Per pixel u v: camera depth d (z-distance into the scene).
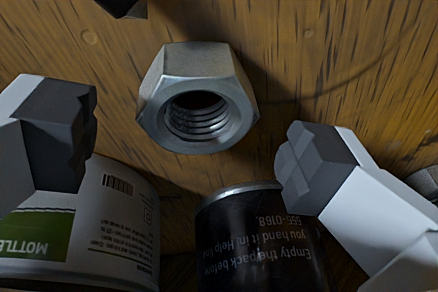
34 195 0.084
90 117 0.058
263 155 0.118
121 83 0.082
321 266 0.114
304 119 0.103
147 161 0.113
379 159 0.131
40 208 0.082
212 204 0.134
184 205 0.145
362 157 0.061
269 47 0.078
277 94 0.092
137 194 0.110
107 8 0.053
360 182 0.057
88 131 0.060
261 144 0.112
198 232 0.136
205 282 0.118
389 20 0.075
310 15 0.072
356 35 0.078
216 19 0.070
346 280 0.173
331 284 0.112
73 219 0.085
